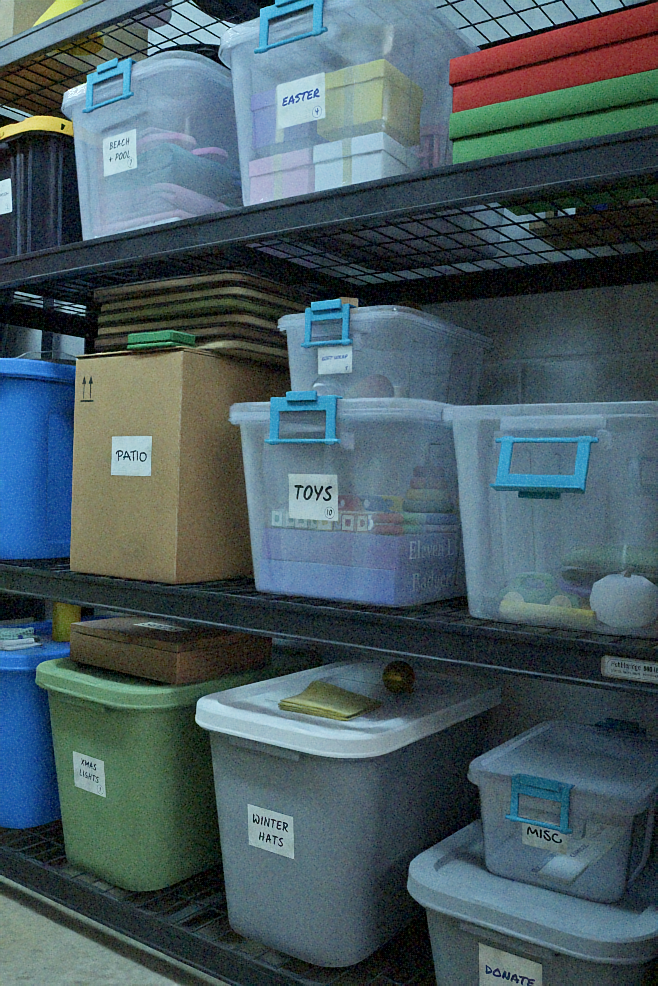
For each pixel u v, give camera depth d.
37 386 2.006
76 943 1.768
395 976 1.691
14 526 2.017
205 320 1.725
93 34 2.001
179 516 1.648
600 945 1.164
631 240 1.643
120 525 1.728
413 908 1.652
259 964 1.503
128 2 1.722
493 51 1.306
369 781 1.464
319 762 1.455
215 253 1.851
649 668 1.132
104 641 1.871
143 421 1.694
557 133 1.249
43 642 2.200
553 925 1.201
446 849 1.450
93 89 1.770
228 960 1.547
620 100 1.193
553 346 1.885
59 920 1.859
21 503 2.016
